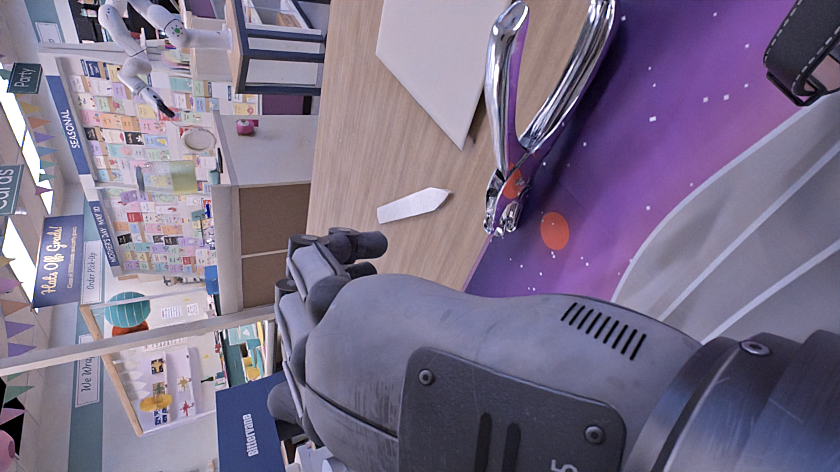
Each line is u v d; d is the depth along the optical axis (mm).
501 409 77
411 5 361
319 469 1475
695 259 190
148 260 4662
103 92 3364
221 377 5689
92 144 3635
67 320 6069
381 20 412
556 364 75
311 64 3517
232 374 5356
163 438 5353
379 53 425
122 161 3796
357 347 93
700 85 179
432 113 353
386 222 474
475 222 333
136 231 4341
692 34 179
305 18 3600
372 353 91
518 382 76
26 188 5817
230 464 371
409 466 89
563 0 235
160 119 3550
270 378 434
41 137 5462
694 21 178
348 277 115
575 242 247
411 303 92
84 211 7443
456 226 357
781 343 65
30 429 4849
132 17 4738
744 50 164
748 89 164
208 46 2385
